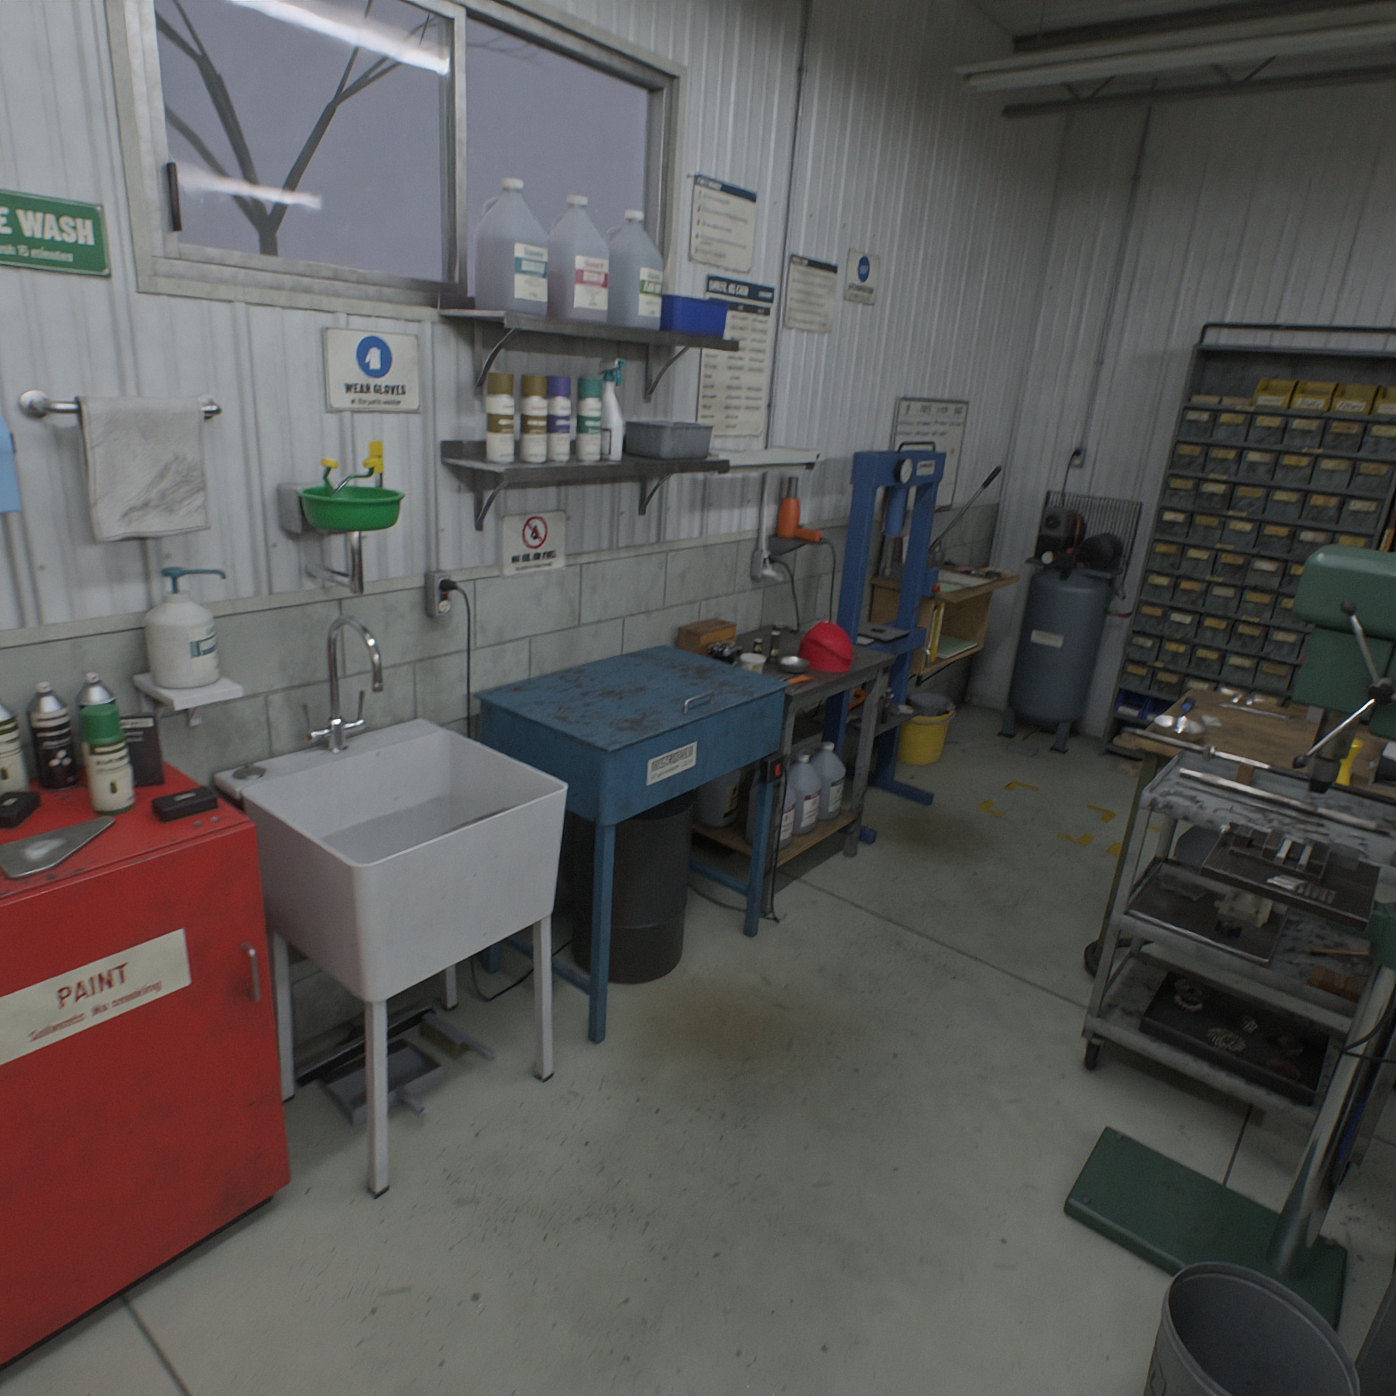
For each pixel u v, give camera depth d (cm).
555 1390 172.4
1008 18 389.1
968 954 316.5
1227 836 196.8
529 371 253.9
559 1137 229.0
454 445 240.0
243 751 217.9
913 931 327.3
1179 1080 264.5
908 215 381.9
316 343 206.5
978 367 469.5
